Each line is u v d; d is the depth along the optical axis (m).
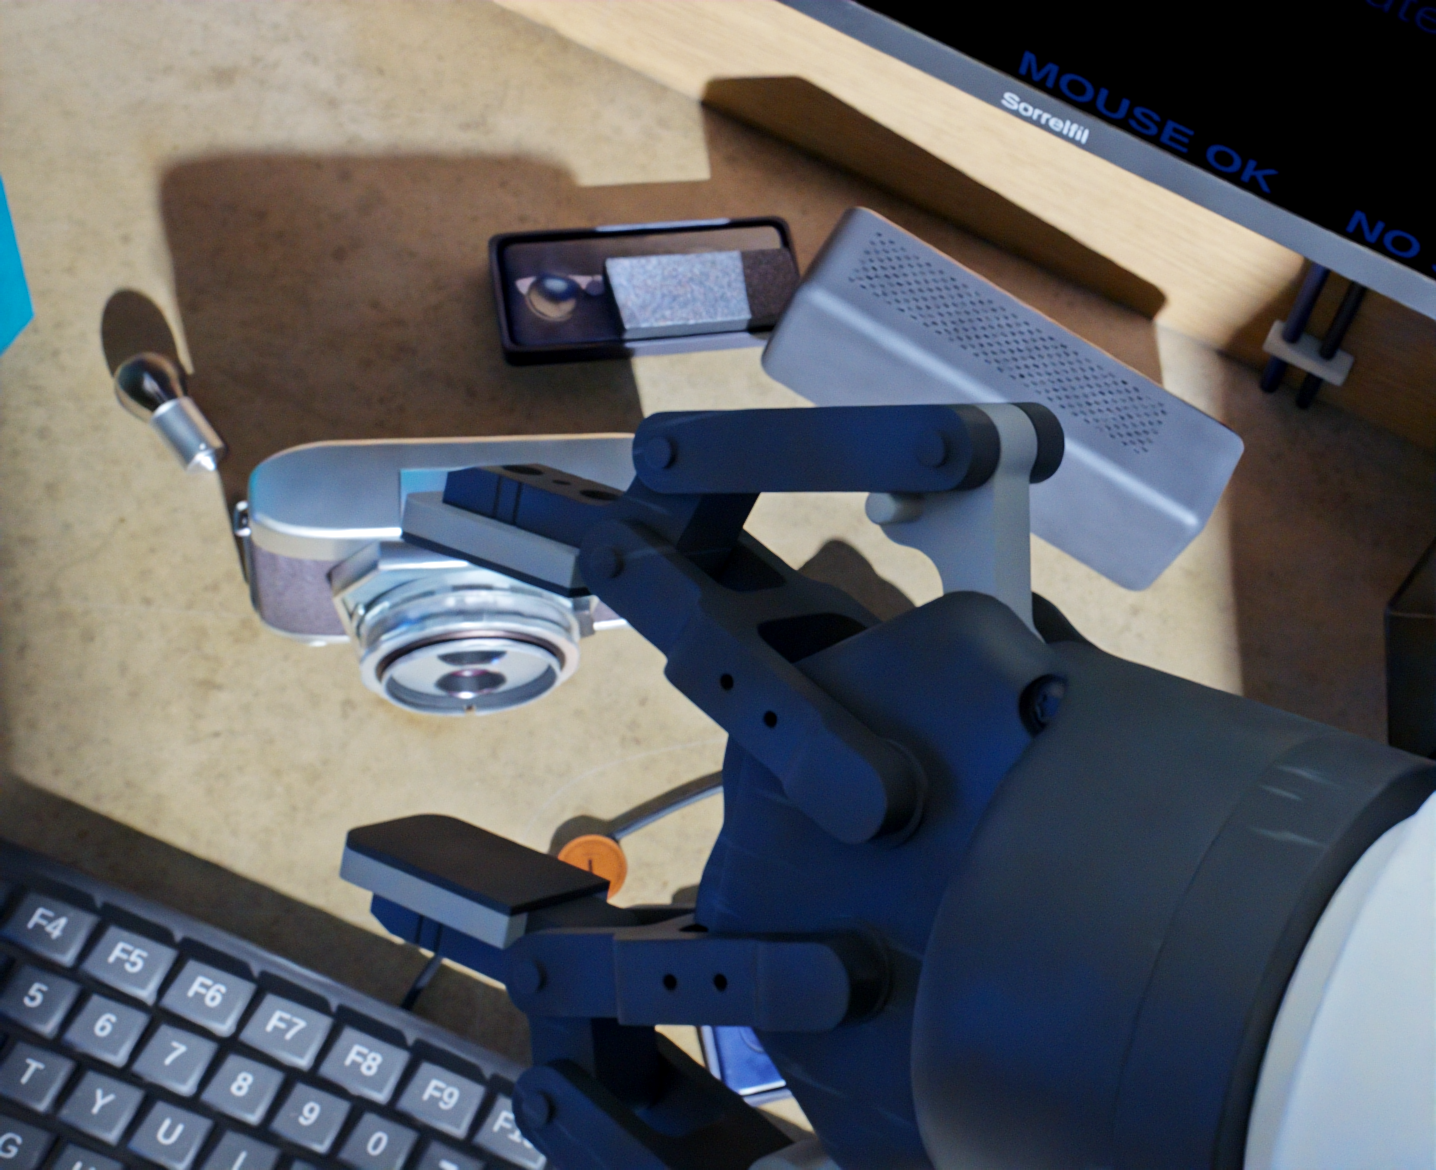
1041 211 1.023
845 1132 0.377
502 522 0.414
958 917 0.337
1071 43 0.795
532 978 0.402
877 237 0.936
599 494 0.416
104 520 0.917
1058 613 0.378
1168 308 1.041
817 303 0.921
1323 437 1.042
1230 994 0.319
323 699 0.903
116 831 0.868
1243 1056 0.318
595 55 1.053
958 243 1.048
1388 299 0.983
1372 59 0.751
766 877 0.384
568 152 1.028
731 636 0.379
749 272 0.994
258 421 0.947
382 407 0.959
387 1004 0.842
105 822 0.869
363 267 0.985
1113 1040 0.324
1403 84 0.754
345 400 0.958
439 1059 0.836
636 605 0.394
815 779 0.369
